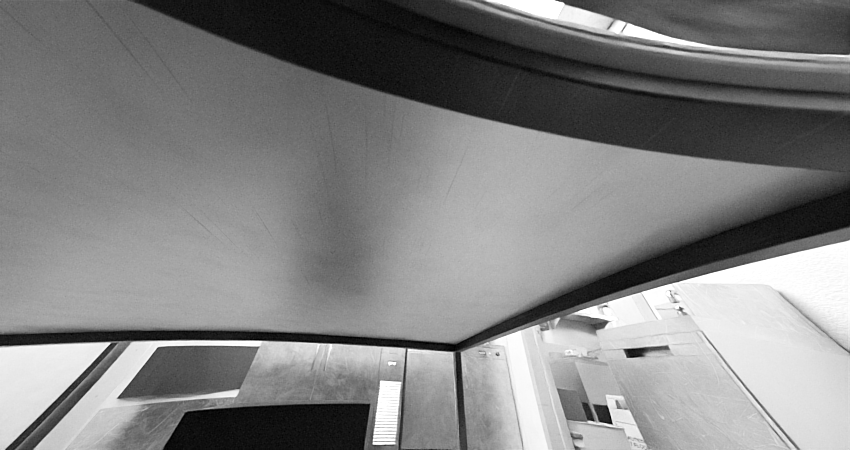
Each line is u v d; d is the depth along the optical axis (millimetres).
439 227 366
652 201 306
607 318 3333
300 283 589
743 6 295
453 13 165
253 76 203
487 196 304
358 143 246
